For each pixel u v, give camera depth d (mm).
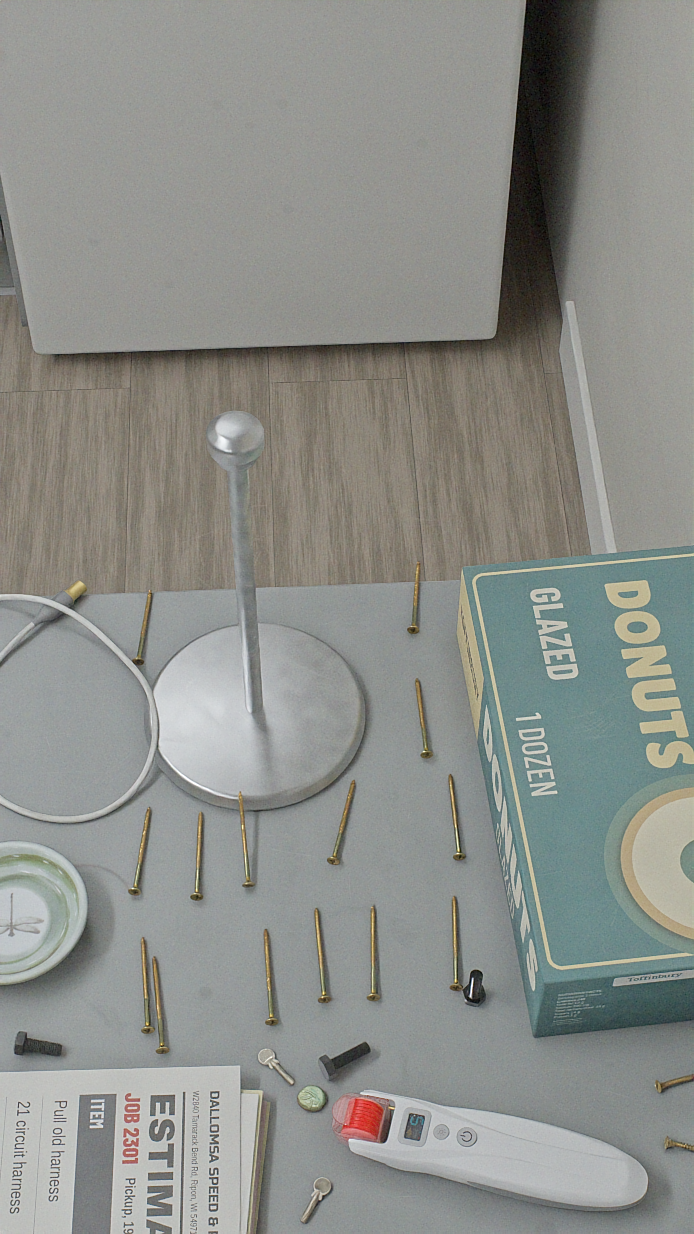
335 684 1254
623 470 2106
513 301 2539
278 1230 1049
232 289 2341
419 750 1238
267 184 2209
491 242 2298
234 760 1218
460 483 2347
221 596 1313
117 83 2084
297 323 2393
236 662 1264
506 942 1154
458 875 1182
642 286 1955
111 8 2006
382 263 2318
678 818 1120
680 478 1802
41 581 2255
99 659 1281
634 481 2042
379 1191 1062
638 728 1159
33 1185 1049
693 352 1724
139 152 2162
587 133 2262
